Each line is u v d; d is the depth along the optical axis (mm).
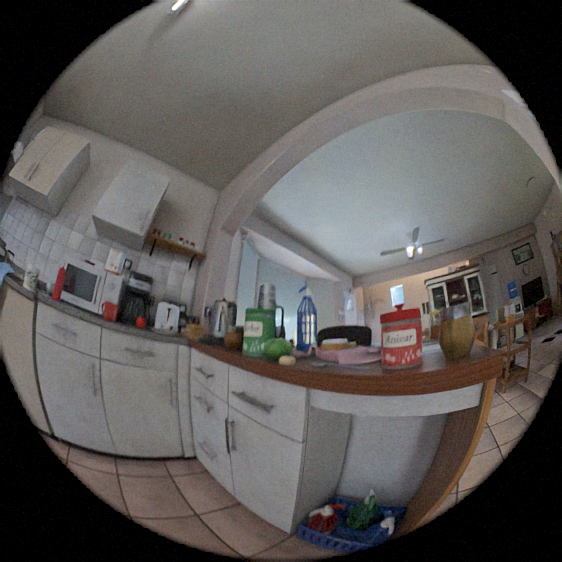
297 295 3487
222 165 1557
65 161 339
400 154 1225
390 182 1602
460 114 488
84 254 722
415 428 269
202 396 595
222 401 490
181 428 557
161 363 659
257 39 401
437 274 3650
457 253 2684
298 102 940
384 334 279
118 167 971
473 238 2178
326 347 679
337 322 3658
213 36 308
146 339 642
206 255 1494
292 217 2402
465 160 909
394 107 626
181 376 701
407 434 275
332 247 3160
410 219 2144
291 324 3142
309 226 2586
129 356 542
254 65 622
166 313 915
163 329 856
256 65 623
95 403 276
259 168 1310
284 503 156
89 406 236
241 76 704
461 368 123
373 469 258
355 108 751
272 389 372
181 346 763
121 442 255
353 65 548
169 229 1385
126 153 1025
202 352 644
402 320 253
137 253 1113
